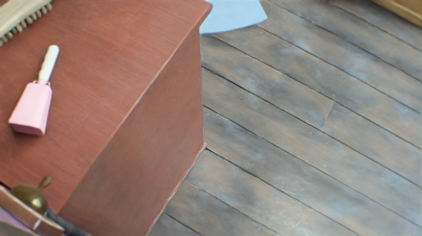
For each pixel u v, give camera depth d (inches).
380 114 74.90
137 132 39.22
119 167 39.65
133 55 34.75
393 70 77.98
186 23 35.80
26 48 35.03
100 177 36.68
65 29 35.64
